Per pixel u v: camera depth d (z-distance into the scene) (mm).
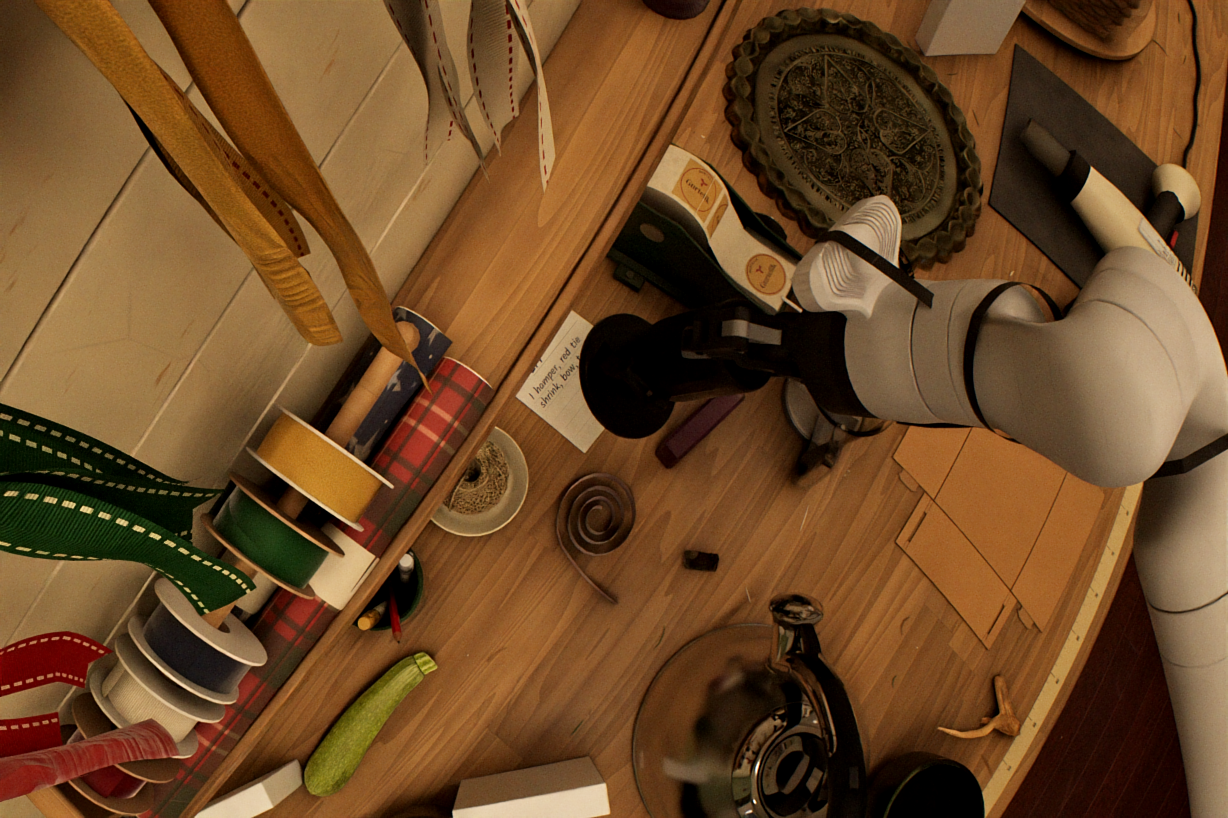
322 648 479
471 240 439
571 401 623
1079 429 116
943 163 375
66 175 225
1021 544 357
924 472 425
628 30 367
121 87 131
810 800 389
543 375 638
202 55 147
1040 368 131
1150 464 85
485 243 434
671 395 458
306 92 273
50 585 393
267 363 403
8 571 356
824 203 467
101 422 330
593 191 392
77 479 200
